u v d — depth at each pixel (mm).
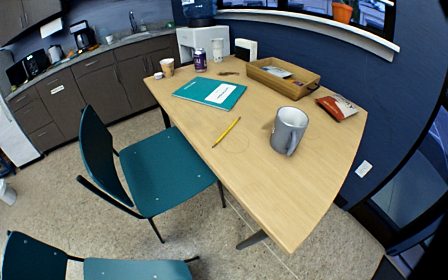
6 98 766
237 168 330
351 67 469
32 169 1141
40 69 1060
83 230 726
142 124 1692
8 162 1021
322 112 444
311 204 222
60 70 1066
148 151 769
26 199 803
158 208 513
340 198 653
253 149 368
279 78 536
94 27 1465
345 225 527
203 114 506
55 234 629
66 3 1085
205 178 613
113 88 1453
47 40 1188
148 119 1757
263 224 220
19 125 977
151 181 626
